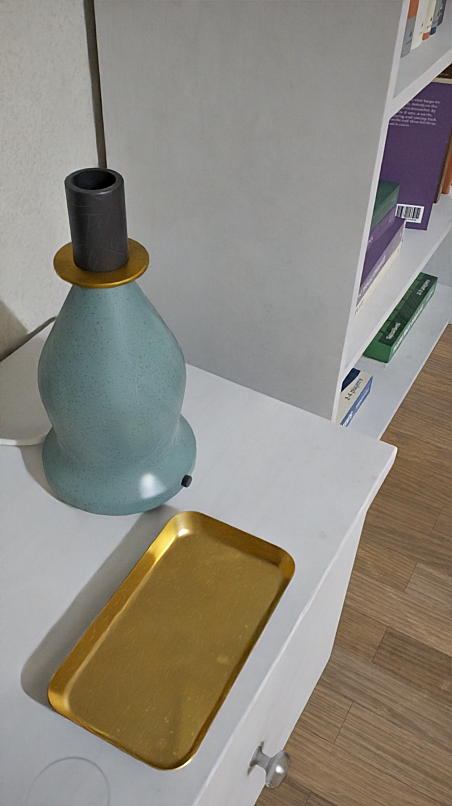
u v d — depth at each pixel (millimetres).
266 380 869
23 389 728
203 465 661
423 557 1142
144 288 881
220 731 485
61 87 715
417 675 996
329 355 797
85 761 467
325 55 608
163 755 470
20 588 560
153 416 560
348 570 788
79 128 761
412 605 1078
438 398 1421
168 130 731
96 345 526
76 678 505
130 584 551
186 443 643
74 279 498
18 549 587
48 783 457
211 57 661
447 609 1075
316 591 569
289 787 884
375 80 600
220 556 586
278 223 730
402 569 1124
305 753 914
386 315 946
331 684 983
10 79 654
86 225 481
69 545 591
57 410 555
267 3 607
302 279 756
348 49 596
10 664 514
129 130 755
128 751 465
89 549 589
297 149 672
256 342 841
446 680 992
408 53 737
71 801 449
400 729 941
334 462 669
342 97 622
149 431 569
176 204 781
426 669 1003
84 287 497
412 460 1296
